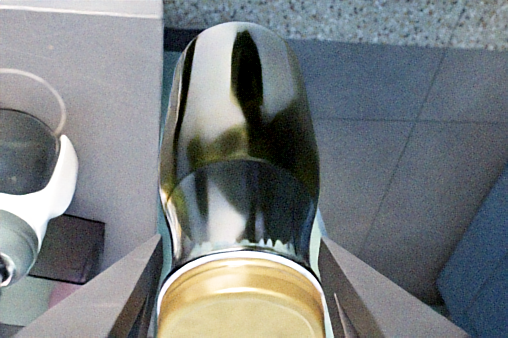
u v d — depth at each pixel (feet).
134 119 1.434
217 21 4.257
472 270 6.470
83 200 1.605
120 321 0.380
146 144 1.497
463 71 4.968
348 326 0.454
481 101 5.252
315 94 4.890
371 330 0.387
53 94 1.346
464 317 6.621
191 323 0.431
